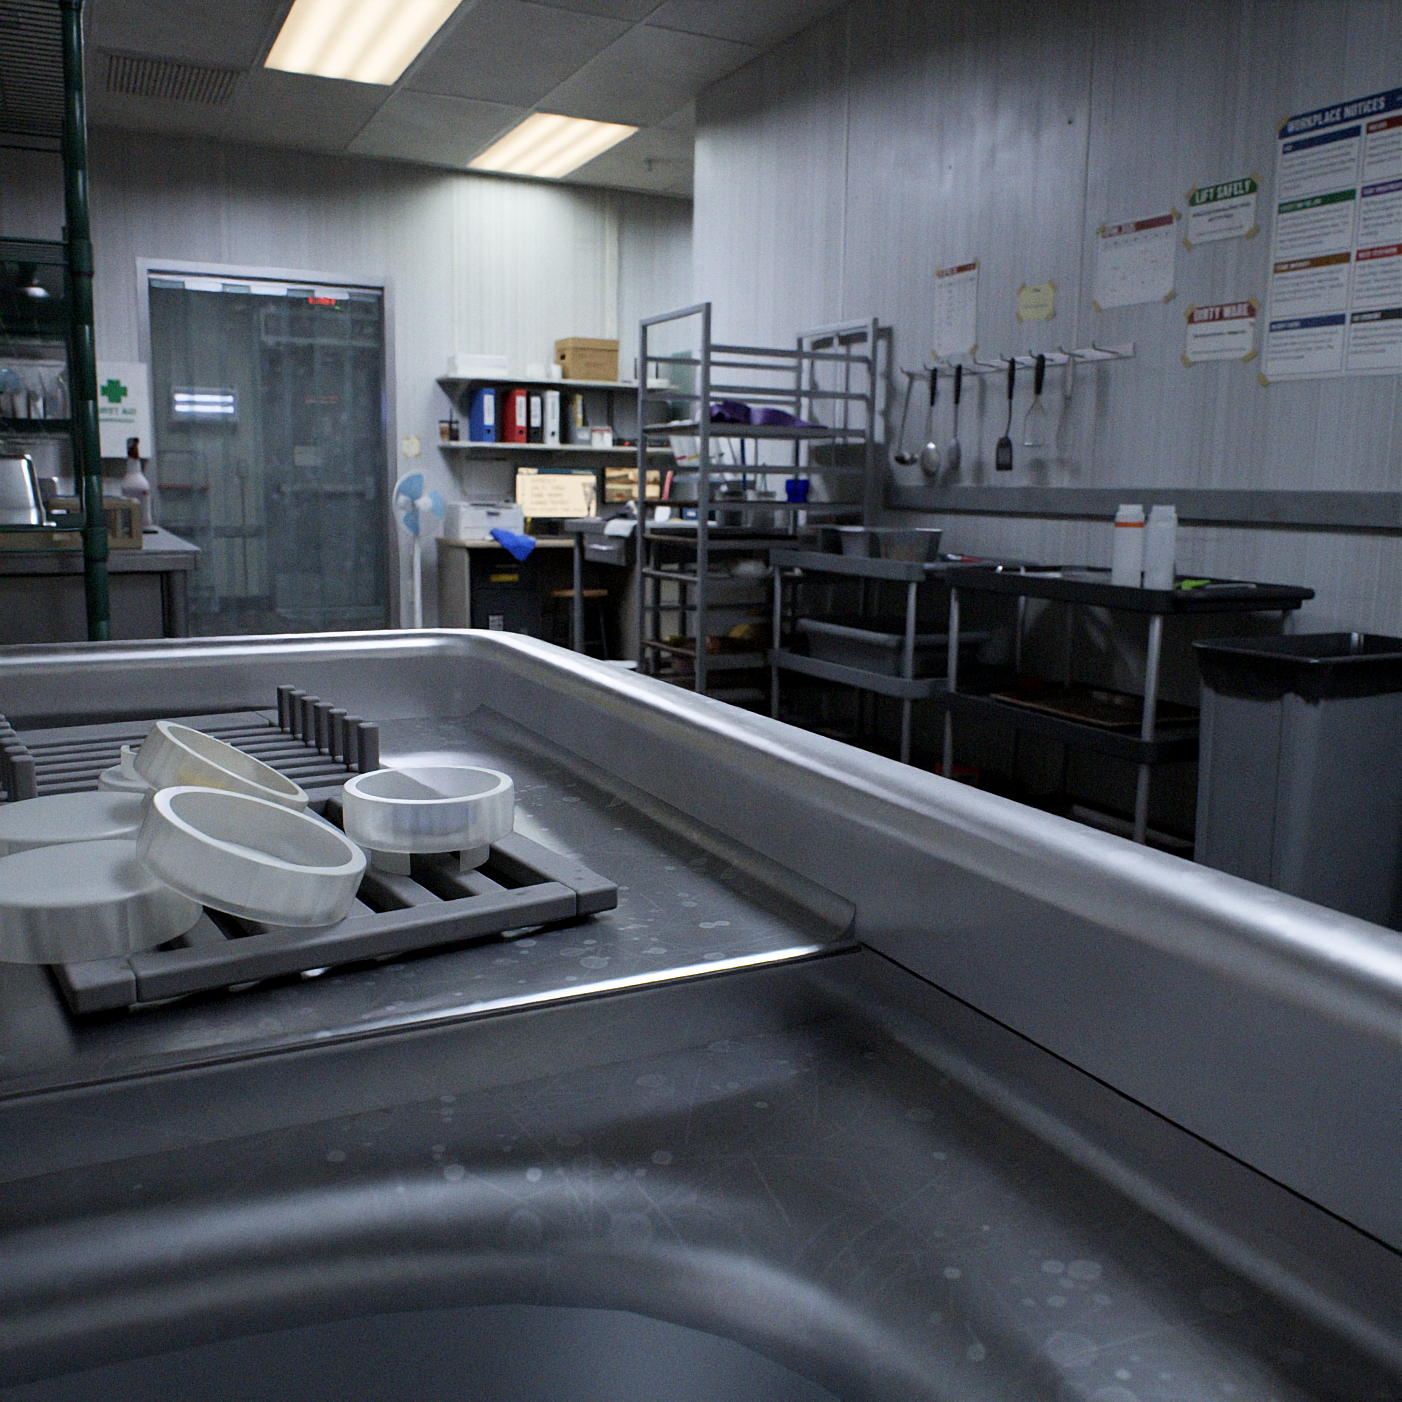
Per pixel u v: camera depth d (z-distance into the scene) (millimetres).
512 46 4853
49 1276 258
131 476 3886
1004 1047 326
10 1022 313
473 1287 281
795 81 4697
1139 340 3284
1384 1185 229
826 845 399
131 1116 293
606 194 7198
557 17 4541
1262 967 253
